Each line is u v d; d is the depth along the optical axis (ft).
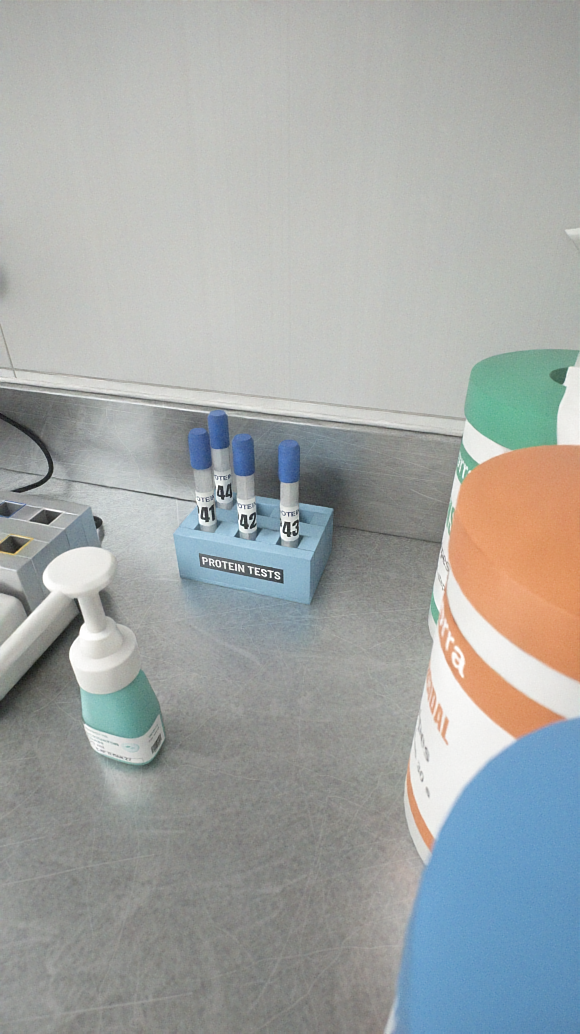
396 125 1.109
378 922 0.800
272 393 1.526
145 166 1.303
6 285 1.604
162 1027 0.706
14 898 0.831
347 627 1.297
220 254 1.361
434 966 0.261
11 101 1.317
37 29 1.216
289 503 1.282
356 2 1.026
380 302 1.305
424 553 1.533
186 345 1.528
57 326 1.626
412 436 1.419
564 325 1.211
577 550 0.525
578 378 0.846
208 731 1.068
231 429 1.577
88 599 0.821
